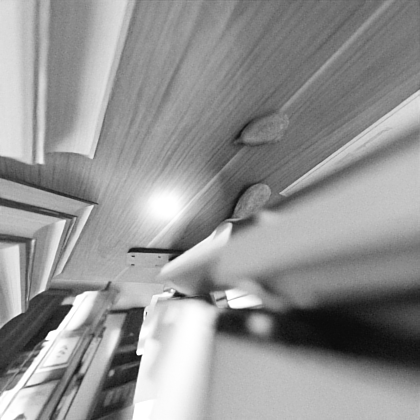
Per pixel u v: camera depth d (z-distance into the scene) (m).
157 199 0.132
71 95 0.062
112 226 0.152
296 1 0.060
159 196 0.129
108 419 2.148
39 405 0.553
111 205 0.130
